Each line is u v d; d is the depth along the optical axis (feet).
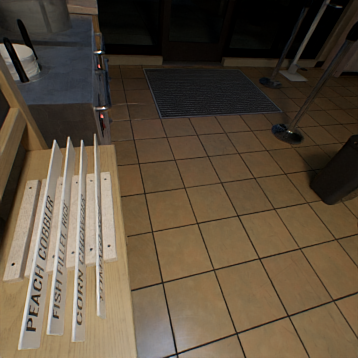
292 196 5.253
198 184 5.171
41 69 2.416
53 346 0.991
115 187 1.639
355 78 11.386
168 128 6.548
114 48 8.871
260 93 8.889
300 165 6.076
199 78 9.208
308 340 3.299
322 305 3.664
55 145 1.631
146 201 4.683
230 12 9.067
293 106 8.441
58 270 1.071
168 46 9.527
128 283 1.204
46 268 1.143
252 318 3.413
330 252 4.349
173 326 3.226
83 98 2.006
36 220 1.316
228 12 9.048
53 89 2.053
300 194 5.327
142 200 4.680
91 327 1.054
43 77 2.184
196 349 3.075
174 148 5.956
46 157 1.764
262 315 3.457
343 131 7.592
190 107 7.523
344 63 10.699
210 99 8.067
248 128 7.041
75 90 2.086
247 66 10.804
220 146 6.245
